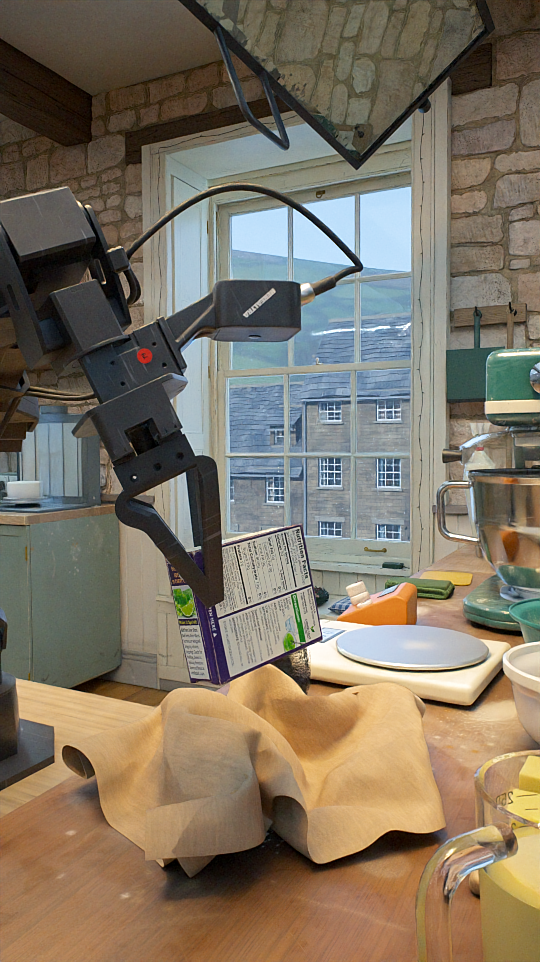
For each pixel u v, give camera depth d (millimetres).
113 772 501
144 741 541
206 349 3769
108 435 324
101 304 389
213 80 3370
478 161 2859
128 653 3666
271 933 368
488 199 2848
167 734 472
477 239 2872
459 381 2809
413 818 453
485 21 1995
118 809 486
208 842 394
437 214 2866
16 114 3401
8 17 3015
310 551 3632
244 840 402
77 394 542
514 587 1009
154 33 3139
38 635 3149
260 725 519
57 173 3805
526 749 586
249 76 3288
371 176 3391
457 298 2919
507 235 2819
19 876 417
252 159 3487
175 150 3396
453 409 2943
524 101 2765
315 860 421
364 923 375
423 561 2955
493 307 2817
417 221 2902
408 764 480
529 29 2755
